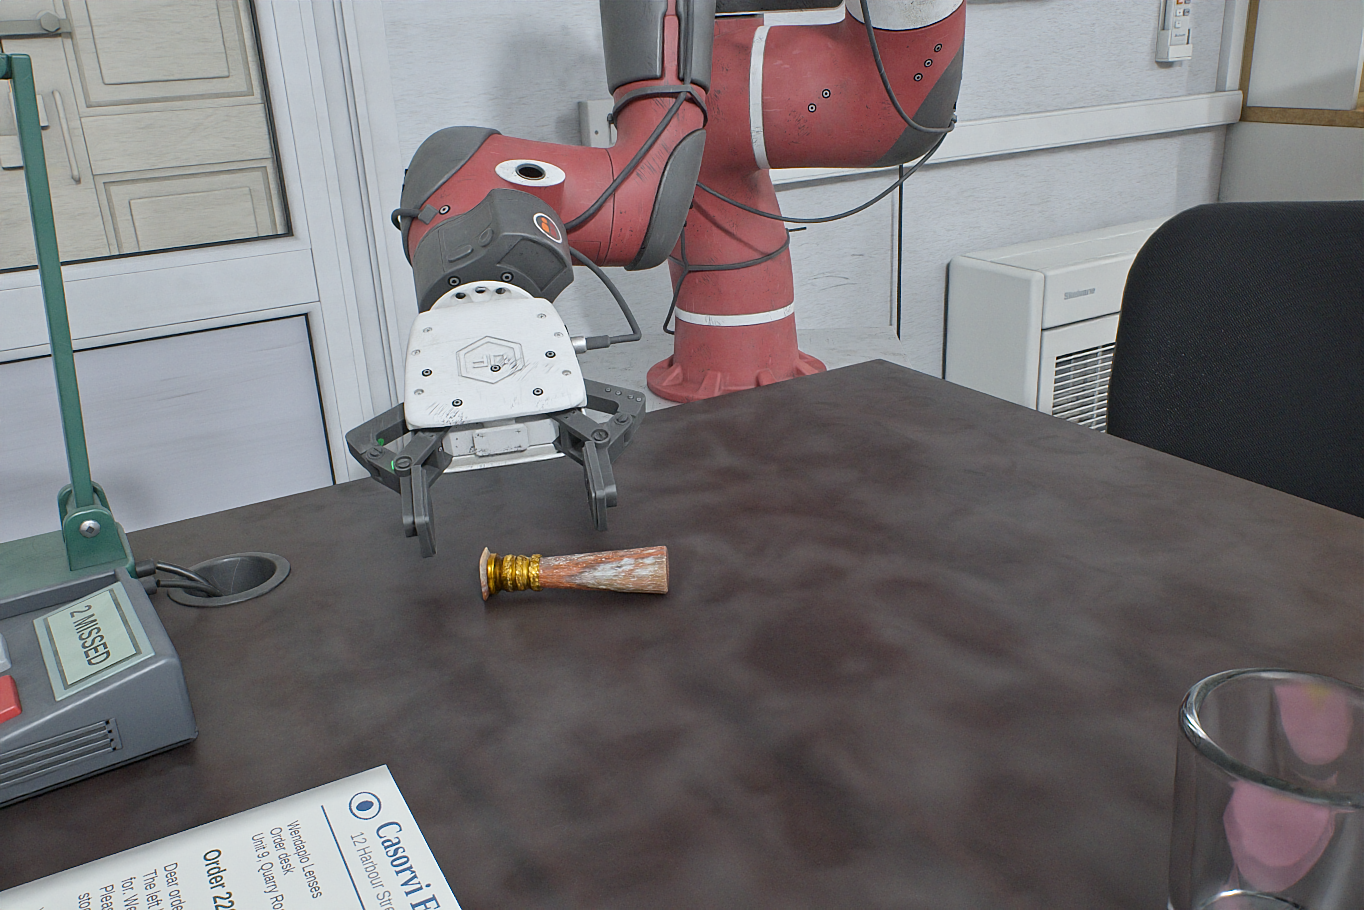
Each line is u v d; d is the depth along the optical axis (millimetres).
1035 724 462
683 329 1285
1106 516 643
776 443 776
